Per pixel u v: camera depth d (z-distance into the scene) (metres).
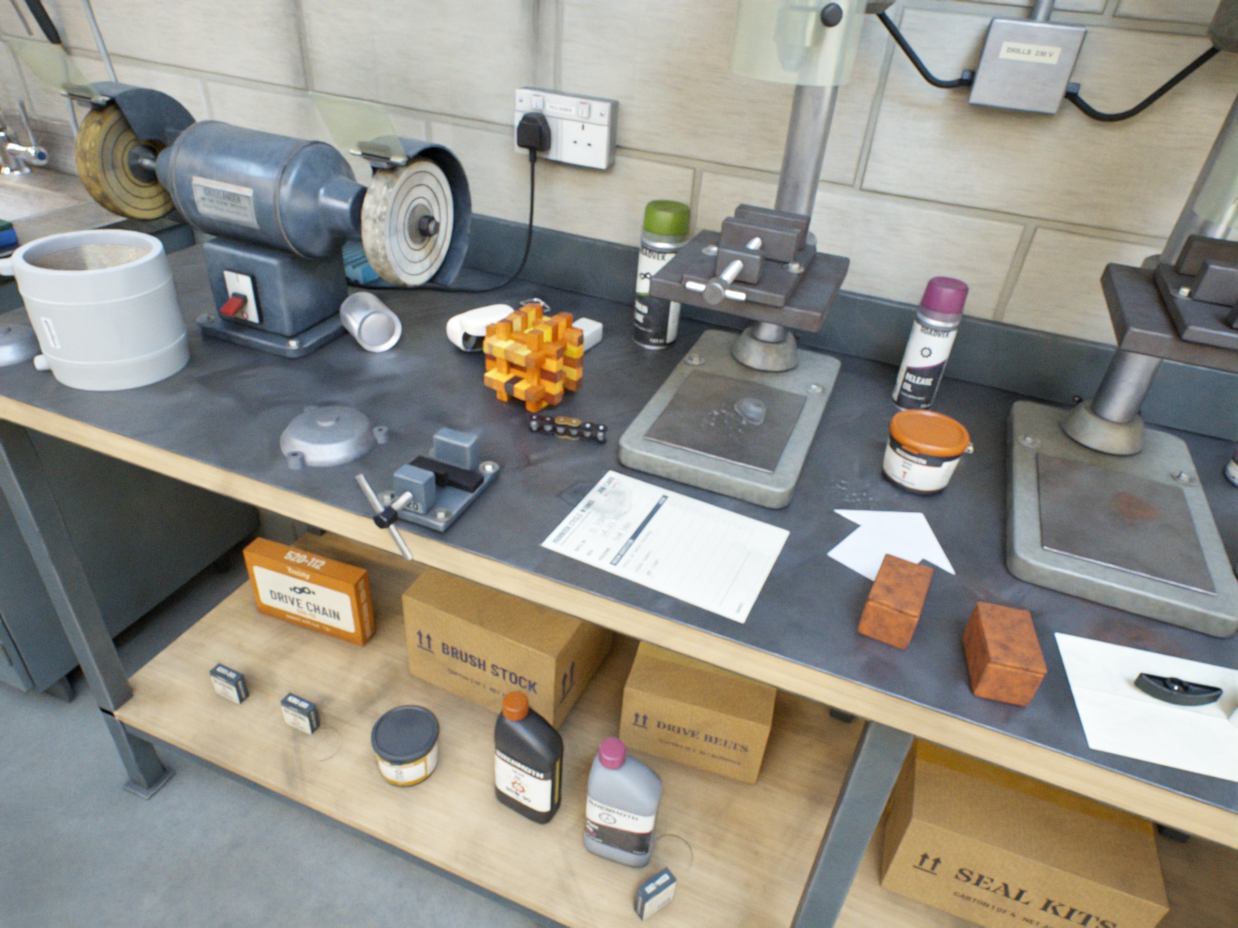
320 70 1.307
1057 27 0.889
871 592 0.697
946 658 0.701
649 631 0.736
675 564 0.774
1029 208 1.027
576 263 1.284
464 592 1.389
